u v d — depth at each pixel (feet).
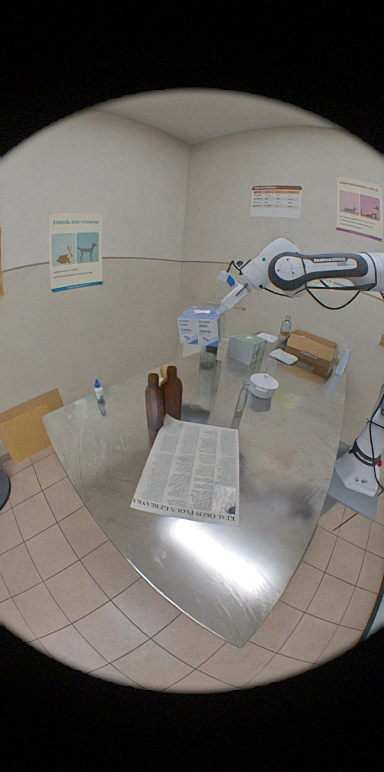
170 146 2.998
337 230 2.727
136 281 5.113
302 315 4.219
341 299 3.415
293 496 1.214
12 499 3.045
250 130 2.126
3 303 2.713
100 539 2.951
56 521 3.016
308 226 3.116
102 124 1.401
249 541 0.952
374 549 2.414
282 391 2.465
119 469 1.336
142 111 1.366
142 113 1.457
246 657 1.095
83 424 1.677
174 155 3.314
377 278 0.985
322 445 1.656
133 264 4.761
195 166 3.793
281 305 4.479
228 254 4.792
